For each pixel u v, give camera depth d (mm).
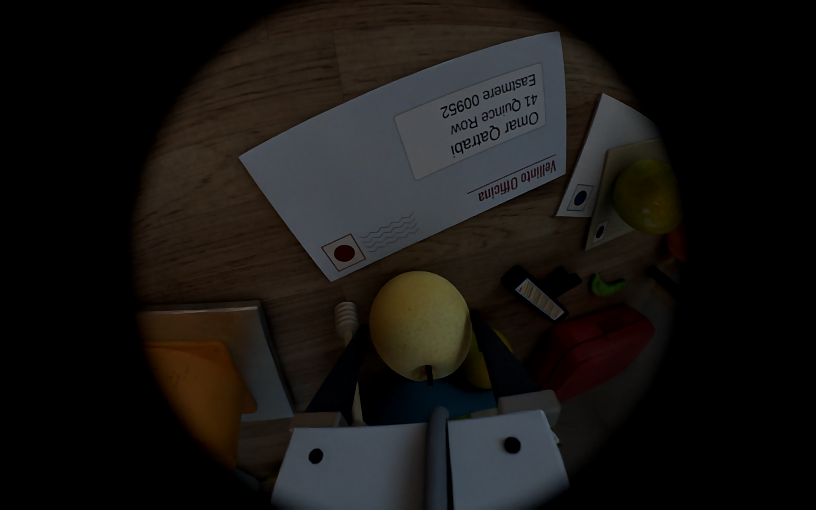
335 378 148
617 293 368
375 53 126
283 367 250
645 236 302
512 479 73
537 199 213
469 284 252
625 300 396
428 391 252
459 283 247
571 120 178
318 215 166
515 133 170
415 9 117
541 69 148
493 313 294
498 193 195
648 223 183
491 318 299
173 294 170
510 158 180
